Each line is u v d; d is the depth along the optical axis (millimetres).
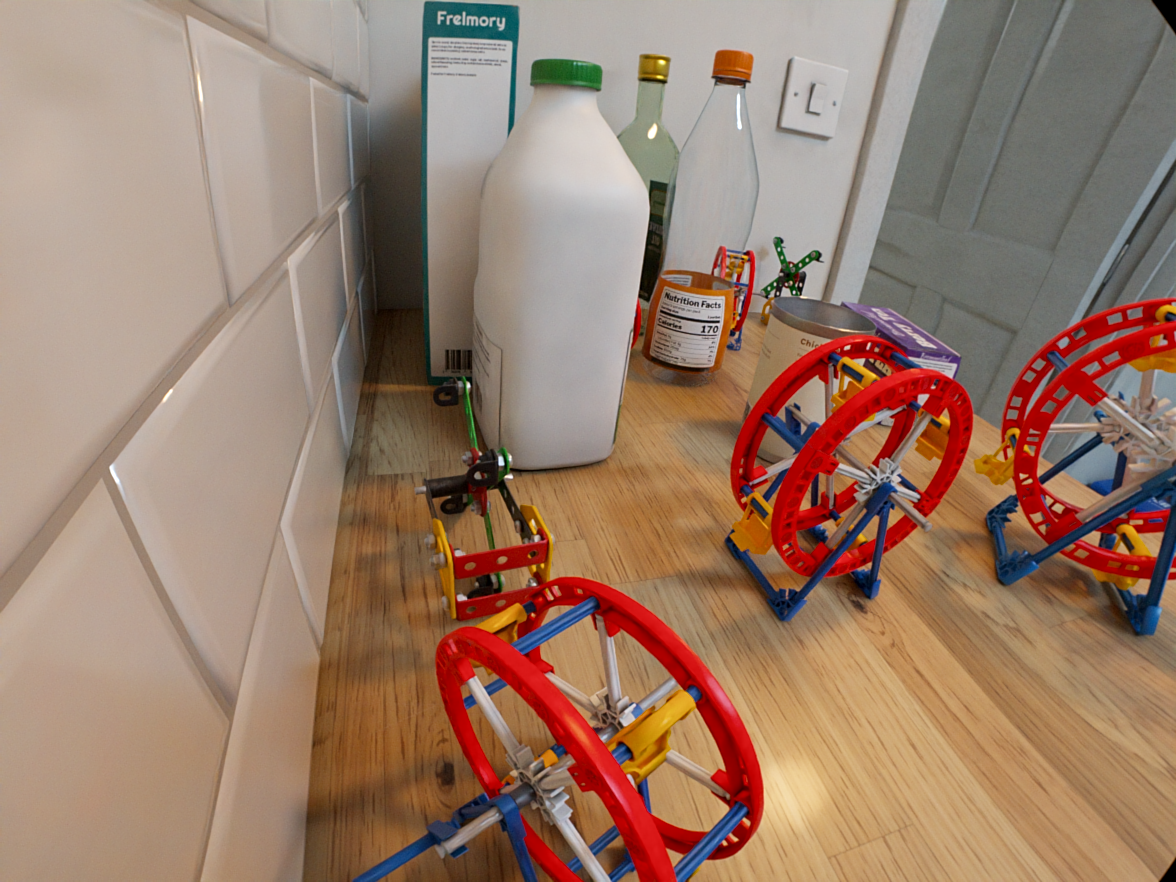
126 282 81
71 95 63
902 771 186
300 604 192
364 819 164
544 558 214
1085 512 250
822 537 305
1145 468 225
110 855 62
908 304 1558
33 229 57
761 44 530
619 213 272
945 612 262
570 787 182
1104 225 963
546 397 321
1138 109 885
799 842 164
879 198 645
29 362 57
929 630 251
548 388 318
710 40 520
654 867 87
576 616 125
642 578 278
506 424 333
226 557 124
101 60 69
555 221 265
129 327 82
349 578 262
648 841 88
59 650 58
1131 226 935
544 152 261
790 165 618
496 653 112
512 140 283
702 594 270
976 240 1275
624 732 107
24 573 56
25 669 52
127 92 77
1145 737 195
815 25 526
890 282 1620
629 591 270
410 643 233
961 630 251
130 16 76
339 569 267
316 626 215
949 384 203
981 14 1163
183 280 104
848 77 565
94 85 68
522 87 518
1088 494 378
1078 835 162
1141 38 866
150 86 84
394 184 547
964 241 1313
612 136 277
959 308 1368
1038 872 152
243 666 130
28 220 56
